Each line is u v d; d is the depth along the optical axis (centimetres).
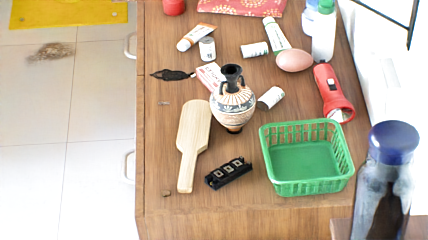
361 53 184.2
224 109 168.4
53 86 319.7
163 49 199.6
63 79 322.4
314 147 174.5
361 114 181.4
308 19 196.9
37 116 308.1
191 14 209.0
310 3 194.8
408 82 143.1
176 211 163.7
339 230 118.7
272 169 161.8
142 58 197.8
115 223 270.9
